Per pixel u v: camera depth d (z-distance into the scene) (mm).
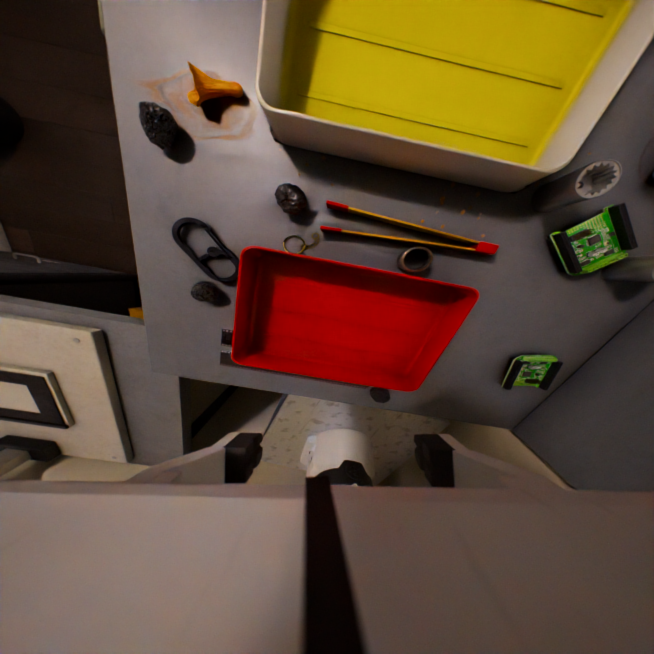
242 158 197
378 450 547
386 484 703
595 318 257
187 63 170
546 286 241
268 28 134
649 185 195
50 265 908
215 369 318
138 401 493
